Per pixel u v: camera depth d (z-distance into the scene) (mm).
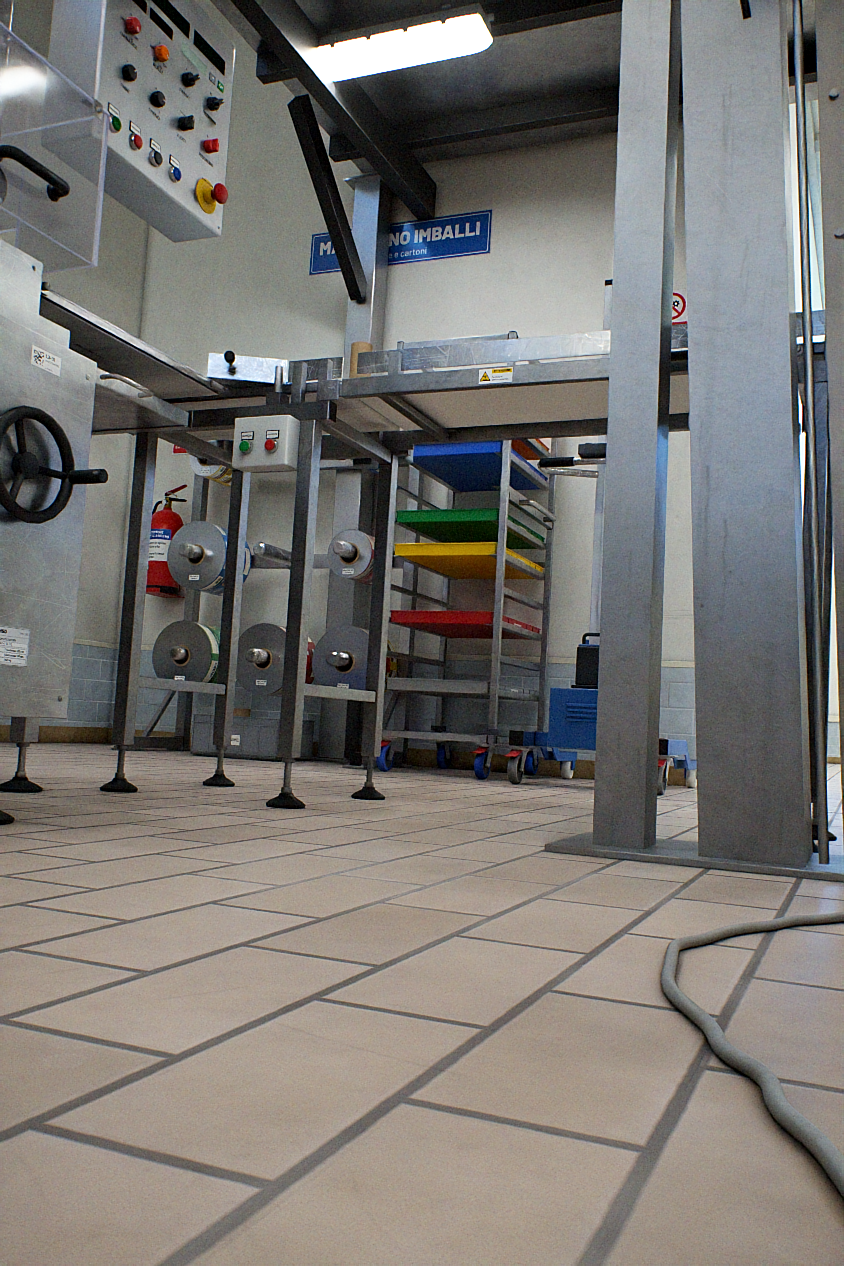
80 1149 444
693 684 4164
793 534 1573
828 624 2150
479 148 4689
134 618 2332
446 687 3854
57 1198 399
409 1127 489
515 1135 487
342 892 1139
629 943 951
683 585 4222
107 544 5180
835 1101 559
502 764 4427
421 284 4796
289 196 5113
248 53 5287
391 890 1172
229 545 2714
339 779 3246
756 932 1042
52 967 746
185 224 2169
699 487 1632
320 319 4980
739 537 1602
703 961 892
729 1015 721
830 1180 457
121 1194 405
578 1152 471
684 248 4351
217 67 2188
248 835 1620
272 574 4947
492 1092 542
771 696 1563
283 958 814
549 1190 431
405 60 3735
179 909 989
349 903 1074
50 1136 456
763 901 1249
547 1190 430
